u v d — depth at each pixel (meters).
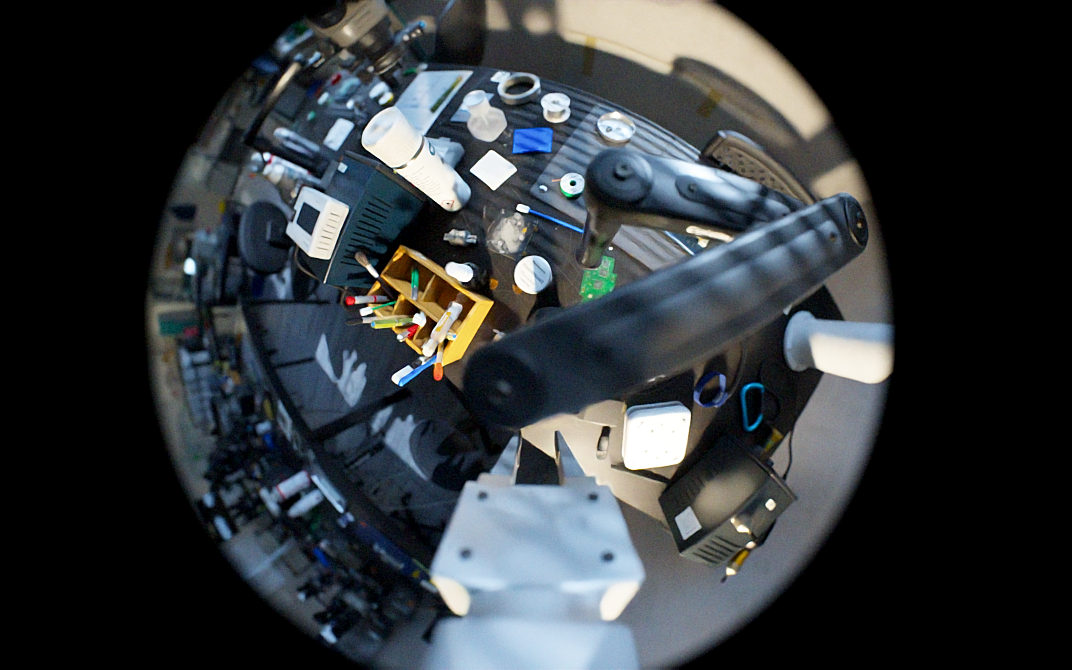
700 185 0.093
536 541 0.070
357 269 0.336
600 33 0.394
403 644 0.614
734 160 0.259
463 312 0.395
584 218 0.344
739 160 0.251
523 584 0.050
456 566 0.056
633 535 0.526
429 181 0.282
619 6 0.260
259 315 1.916
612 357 0.081
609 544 0.064
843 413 0.172
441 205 0.371
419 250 0.415
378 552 0.553
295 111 1.408
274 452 0.677
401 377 0.247
